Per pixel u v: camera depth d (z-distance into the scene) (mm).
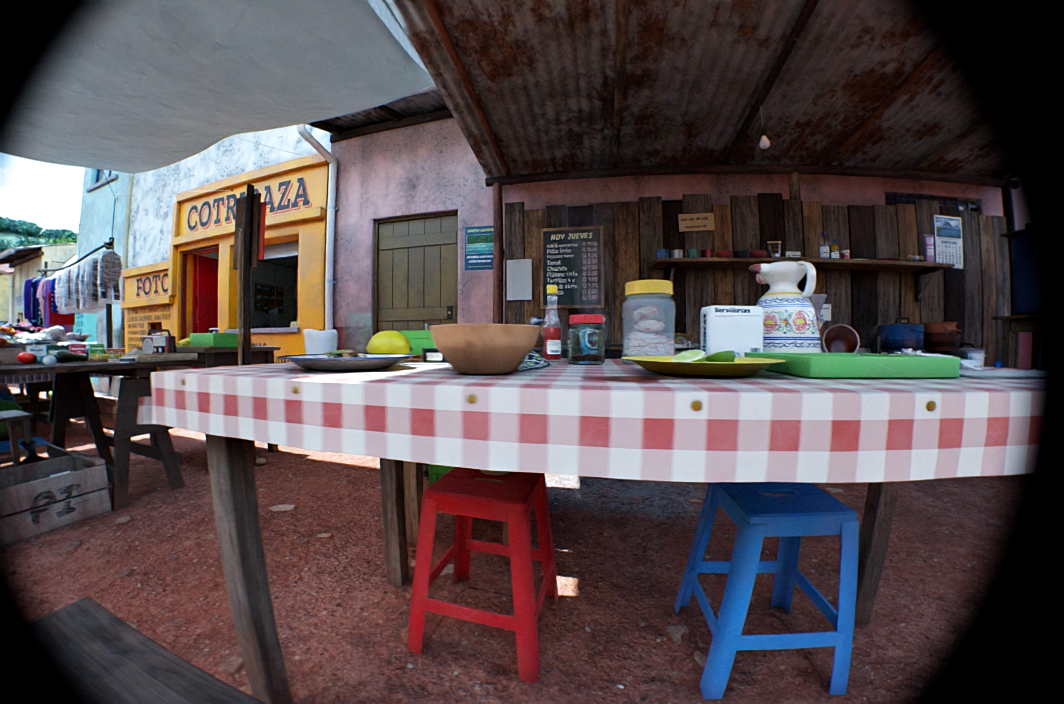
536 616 787
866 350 2110
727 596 681
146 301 4280
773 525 657
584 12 1470
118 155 2261
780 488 781
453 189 3262
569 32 1585
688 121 2177
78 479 1220
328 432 423
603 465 349
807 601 910
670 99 2007
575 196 3003
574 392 355
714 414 324
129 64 1309
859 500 1513
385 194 3428
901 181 2330
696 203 2547
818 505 672
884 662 630
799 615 860
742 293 2496
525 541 771
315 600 1000
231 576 561
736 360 554
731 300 2517
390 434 404
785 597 895
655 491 1862
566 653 831
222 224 3952
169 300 4157
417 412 394
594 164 2813
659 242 2625
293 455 2431
